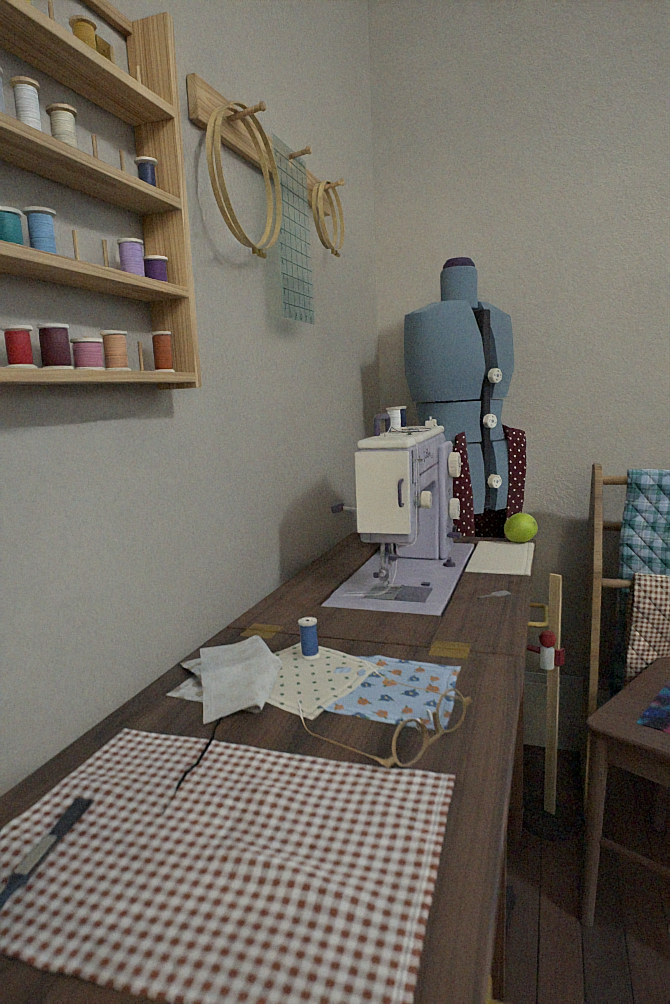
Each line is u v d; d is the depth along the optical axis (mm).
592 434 1693
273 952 385
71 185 652
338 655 818
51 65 608
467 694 701
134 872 457
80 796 546
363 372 1705
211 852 471
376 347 1825
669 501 1467
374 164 1750
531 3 1550
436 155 1692
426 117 1682
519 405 1743
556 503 1759
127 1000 359
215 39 935
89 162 602
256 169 1073
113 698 745
